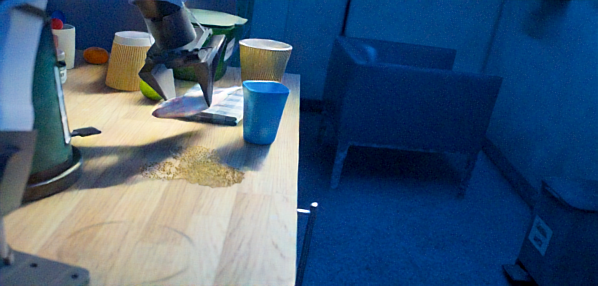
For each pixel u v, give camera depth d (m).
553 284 1.988
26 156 0.452
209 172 0.732
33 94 0.578
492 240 2.399
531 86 2.980
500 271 2.162
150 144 0.801
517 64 3.203
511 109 3.198
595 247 1.912
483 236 2.425
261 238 0.591
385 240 2.291
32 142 0.471
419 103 2.520
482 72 3.749
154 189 0.669
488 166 3.272
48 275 0.469
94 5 1.301
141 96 1.013
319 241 2.220
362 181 2.840
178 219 0.608
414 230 2.404
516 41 3.262
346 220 2.417
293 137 0.902
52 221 0.571
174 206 0.635
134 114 0.915
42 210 0.589
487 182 3.031
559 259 1.935
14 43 0.432
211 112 0.918
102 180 0.674
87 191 0.642
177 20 0.742
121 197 0.639
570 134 2.507
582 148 2.390
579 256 1.929
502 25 3.516
